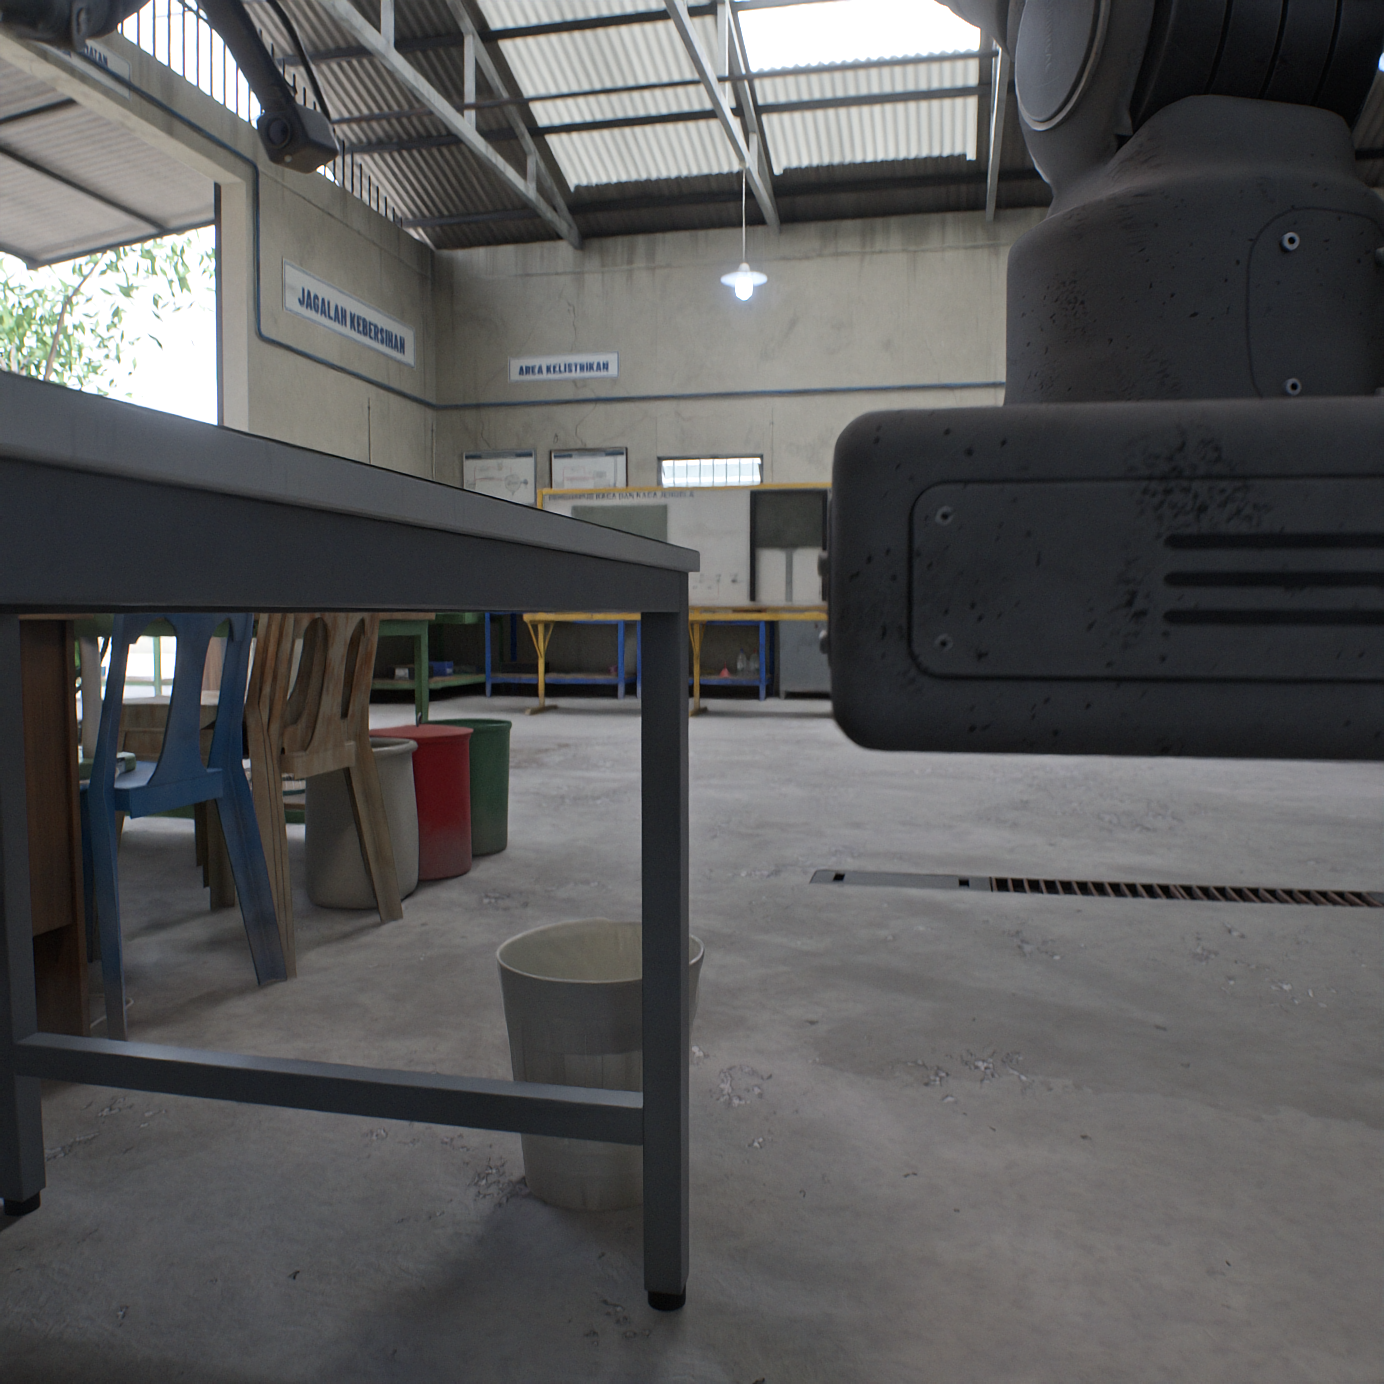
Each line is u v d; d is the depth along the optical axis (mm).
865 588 259
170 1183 1459
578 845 3677
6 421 304
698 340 10503
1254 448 240
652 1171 1188
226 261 8081
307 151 414
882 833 3875
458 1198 1432
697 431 10558
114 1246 1307
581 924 1600
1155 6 361
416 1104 1240
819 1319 1180
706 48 8390
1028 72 415
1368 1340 1125
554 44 8463
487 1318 1181
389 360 10160
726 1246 1322
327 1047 1938
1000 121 7850
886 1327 1165
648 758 1161
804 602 8360
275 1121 1648
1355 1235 1324
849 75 8588
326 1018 2080
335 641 2493
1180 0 352
